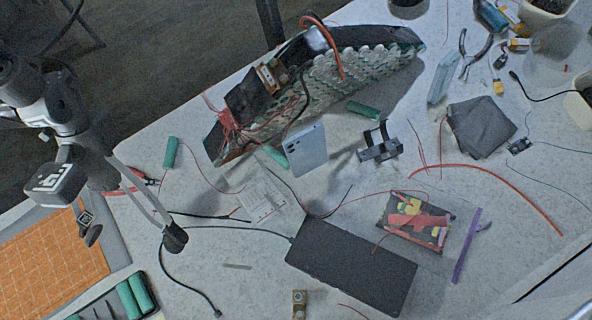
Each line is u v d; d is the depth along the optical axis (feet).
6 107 1.399
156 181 2.678
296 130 2.726
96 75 6.293
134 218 2.606
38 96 1.358
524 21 2.796
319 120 2.736
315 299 2.273
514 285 2.180
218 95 2.919
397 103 2.717
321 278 2.189
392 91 2.759
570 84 2.621
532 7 2.642
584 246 2.217
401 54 2.641
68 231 2.609
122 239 2.551
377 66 2.613
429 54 2.844
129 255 2.504
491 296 2.171
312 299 2.274
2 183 5.693
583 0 2.872
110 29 6.657
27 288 2.486
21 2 1.466
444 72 2.326
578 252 2.213
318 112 2.724
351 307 2.233
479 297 2.176
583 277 1.760
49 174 1.517
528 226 2.295
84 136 1.591
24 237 2.629
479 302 2.166
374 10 3.064
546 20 2.662
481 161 2.483
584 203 2.309
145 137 2.848
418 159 2.538
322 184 2.547
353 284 2.156
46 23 6.895
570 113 2.504
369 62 2.523
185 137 2.808
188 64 6.162
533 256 2.227
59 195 1.455
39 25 6.896
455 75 2.751
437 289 2.218
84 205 2.681
